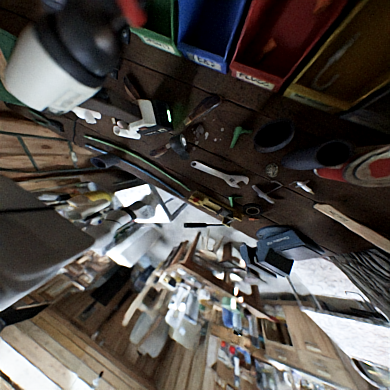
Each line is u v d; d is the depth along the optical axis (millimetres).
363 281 319
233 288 1271
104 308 4120
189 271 1234
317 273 1148
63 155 1015
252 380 1856
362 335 720
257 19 163
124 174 1507
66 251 138
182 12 174
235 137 267
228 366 2203
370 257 328
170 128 303
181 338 2876
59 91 141
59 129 495
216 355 2520
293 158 218
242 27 169
